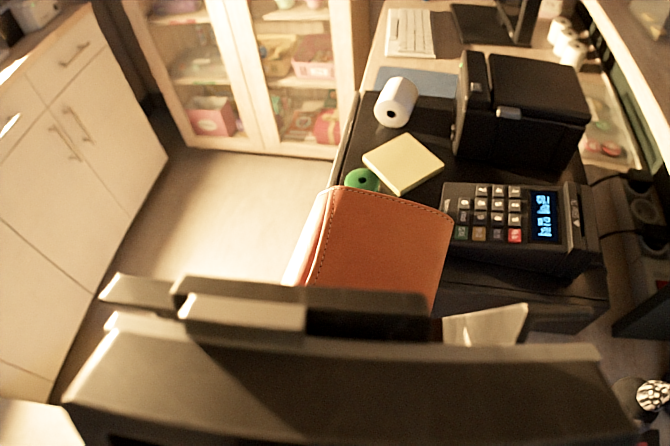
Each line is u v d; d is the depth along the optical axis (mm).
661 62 406
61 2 1278
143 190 1532
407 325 73
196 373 60
